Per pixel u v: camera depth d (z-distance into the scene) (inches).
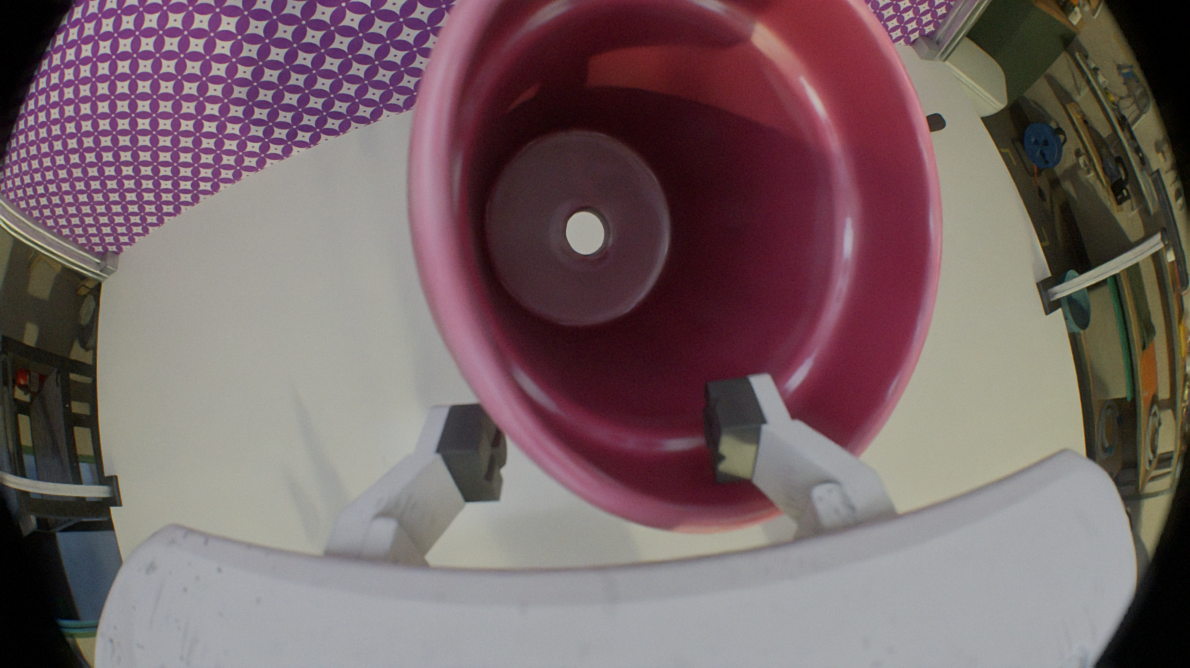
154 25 10.06
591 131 7.04
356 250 21.74
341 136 23.47
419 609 1.98
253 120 19.27
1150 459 27.83
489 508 18.89
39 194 11.45
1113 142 36.67
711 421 3.90
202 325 21.18
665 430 4.70
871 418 4.18
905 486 18.36
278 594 2.00
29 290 34.56
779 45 4.42
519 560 18.35
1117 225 42.62
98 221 18.36
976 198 21.72
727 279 6.82
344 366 20.43
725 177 6.59
